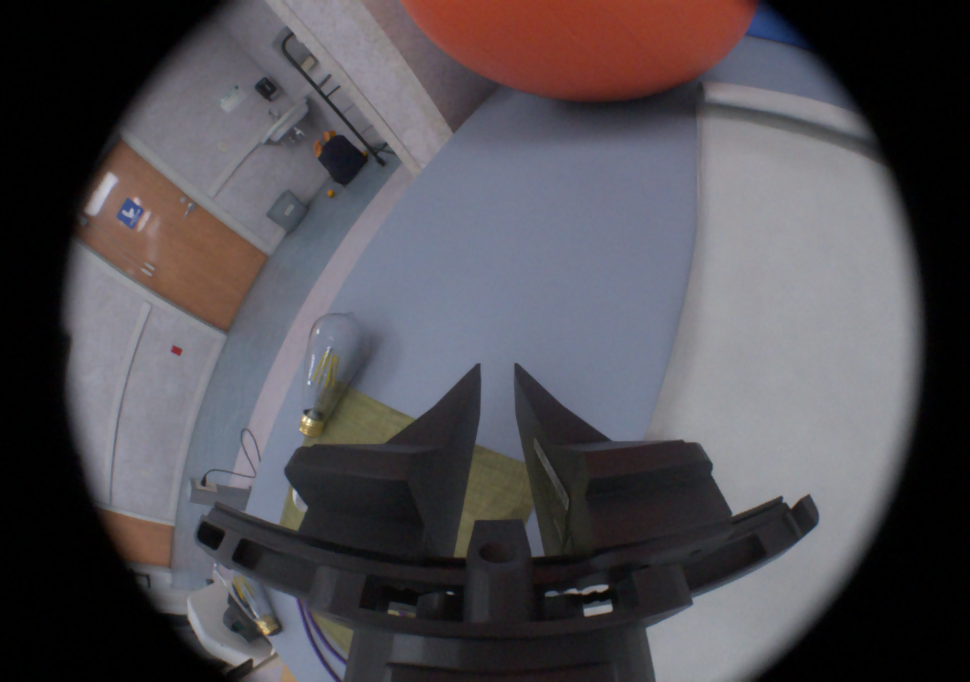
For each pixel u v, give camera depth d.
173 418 1.730
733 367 0.145
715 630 0.081
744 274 0.161
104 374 1.065
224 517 0.051
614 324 0.198
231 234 2.034
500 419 0.204
